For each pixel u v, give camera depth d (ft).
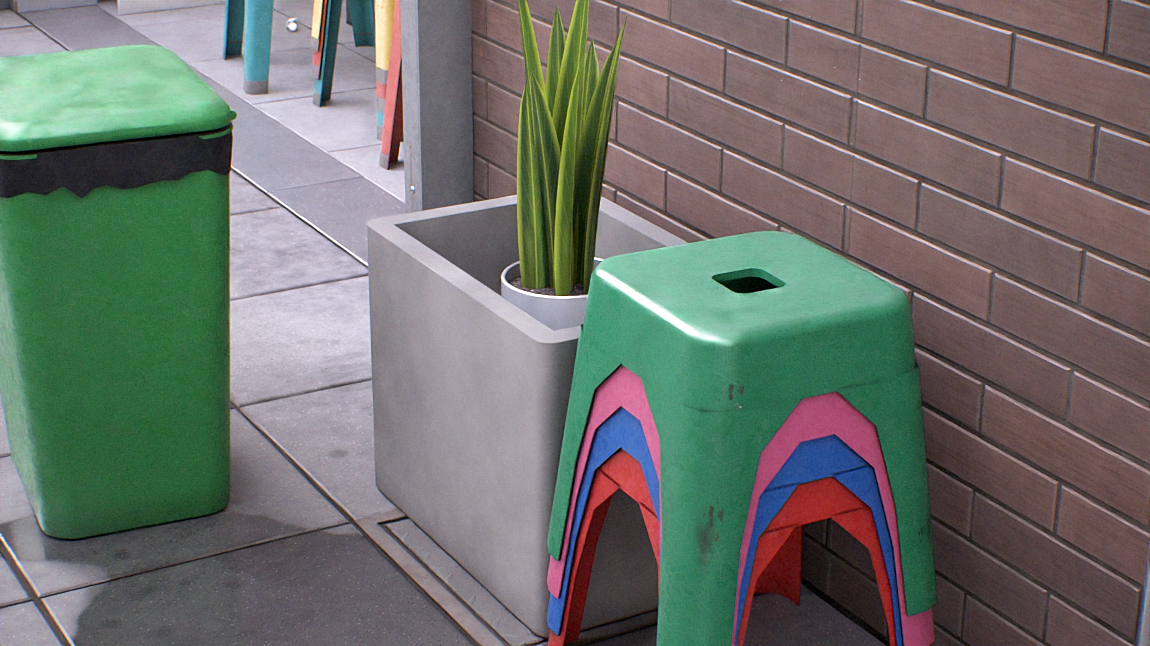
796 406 6.335
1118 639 6.350
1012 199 6.410
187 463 8.200
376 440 8.475
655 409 6.395
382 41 13.121
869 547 6.648
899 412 6.516
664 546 6.408
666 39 8.032
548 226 7.715
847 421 6.444
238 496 8.517
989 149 6.478
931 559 6.762
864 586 7.516
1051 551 6.553
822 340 6.304
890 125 6.884
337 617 7.593
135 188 7.660
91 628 7.500
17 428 8.321
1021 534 6.670
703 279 6.624
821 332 6.295
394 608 7.660
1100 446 6.268
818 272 6.680
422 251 7.853
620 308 6.547
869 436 6.500
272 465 8.795
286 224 11.782
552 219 7.684
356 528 8.288
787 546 7.629
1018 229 6.412
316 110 14.034
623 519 7.412
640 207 8.446
